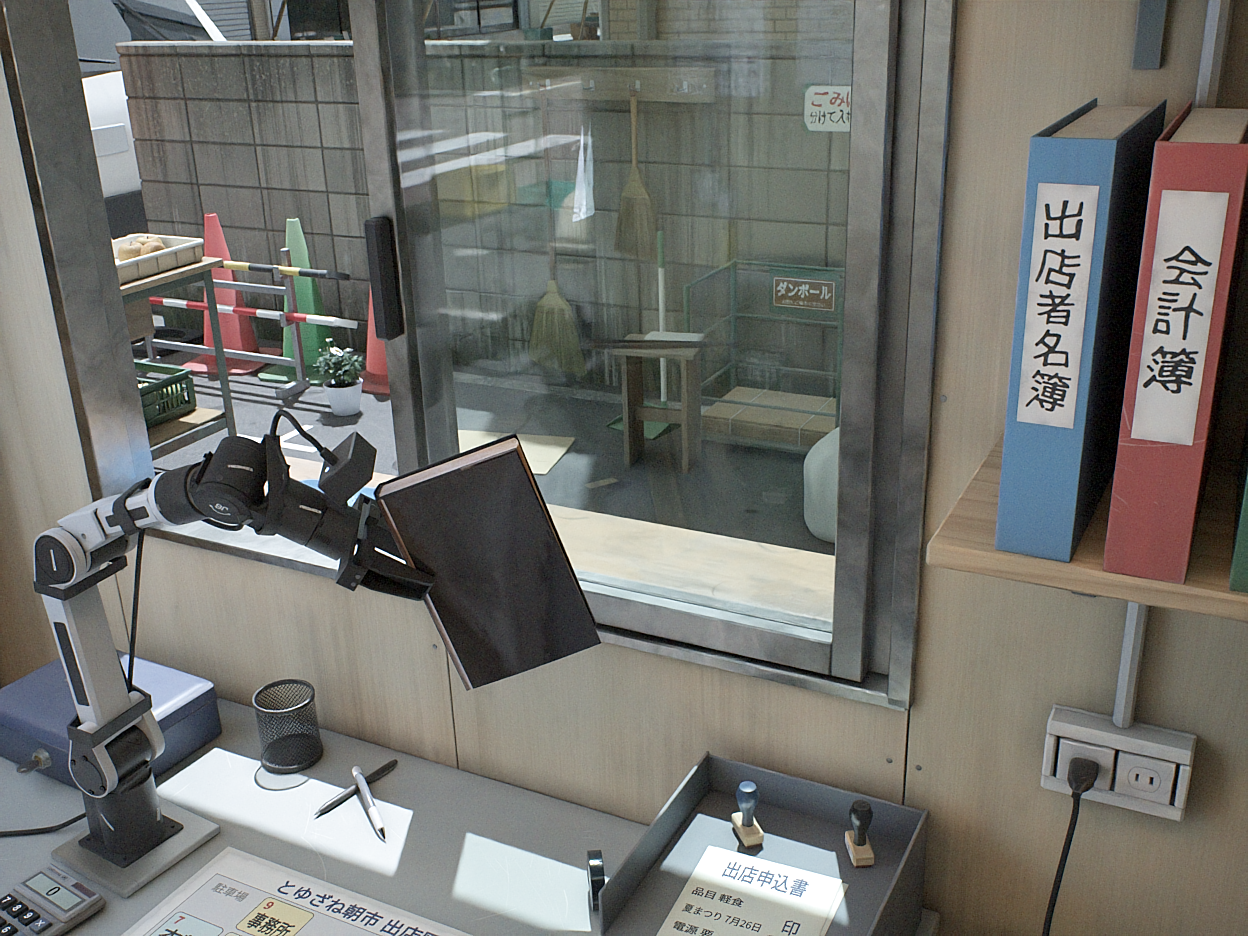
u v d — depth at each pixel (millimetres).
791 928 1258
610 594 1480
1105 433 1000
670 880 1332
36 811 1641
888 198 1181
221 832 1589
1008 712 1295
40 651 2065
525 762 1640
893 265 1211
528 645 1350
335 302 6050
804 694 1403
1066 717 1242
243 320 5875
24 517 1957
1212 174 798
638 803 1574
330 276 5190
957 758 1341
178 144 6158
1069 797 1296
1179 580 898
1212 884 1257
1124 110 996
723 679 1447
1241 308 1063
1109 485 1065
